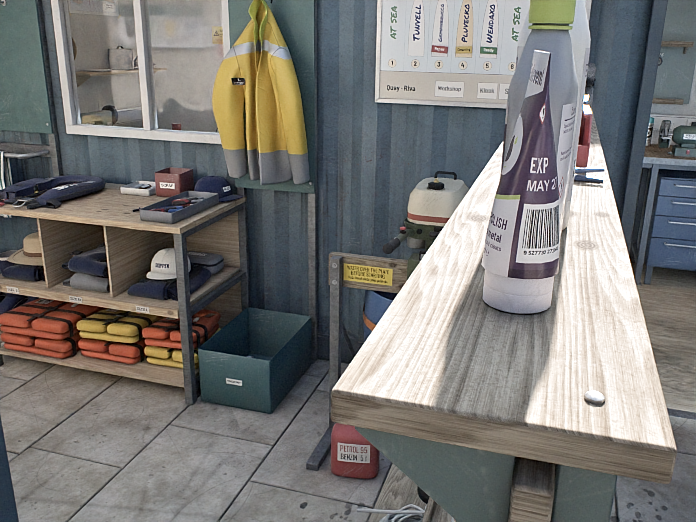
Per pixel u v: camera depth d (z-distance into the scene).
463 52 2.863
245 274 3.492
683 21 4.635
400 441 0.357
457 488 0.355
